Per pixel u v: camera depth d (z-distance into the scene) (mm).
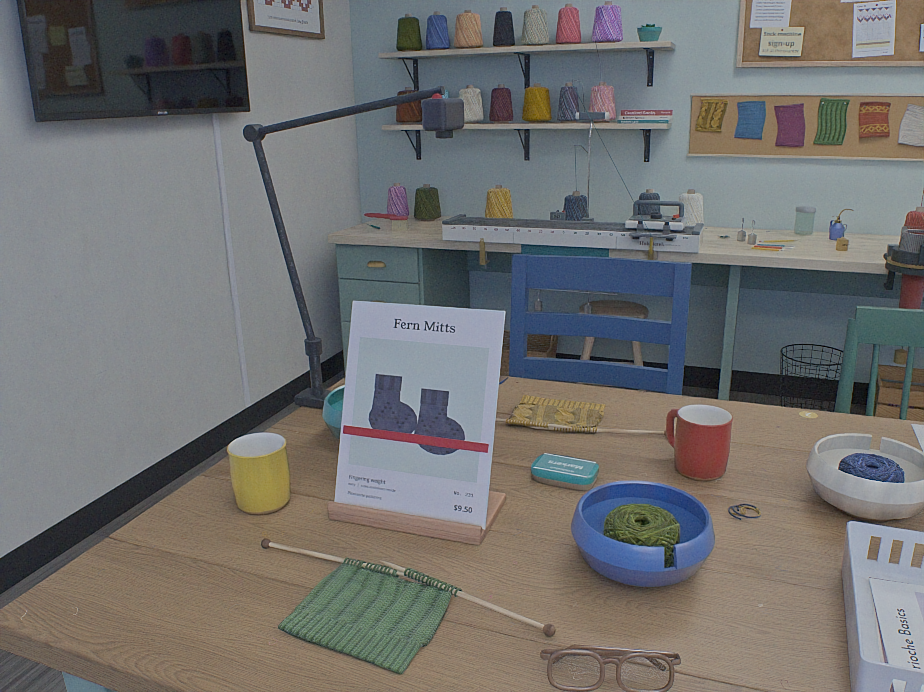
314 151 3400
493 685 724
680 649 765
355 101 3688
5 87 1948
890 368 3096
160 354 2609
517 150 3477
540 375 1791
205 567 920
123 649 777
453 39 3423
